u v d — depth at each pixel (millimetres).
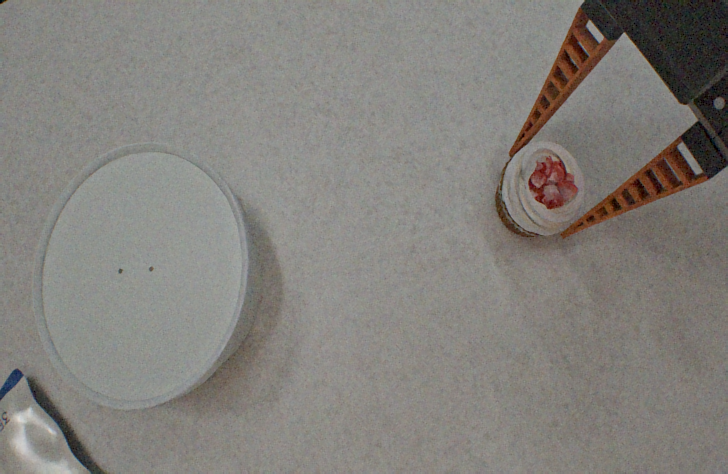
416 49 357
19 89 355
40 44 364
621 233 326
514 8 366
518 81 352
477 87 350
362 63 355
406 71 353
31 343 309
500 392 303
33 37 366
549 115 279
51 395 302
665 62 100
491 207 330
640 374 304
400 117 345
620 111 347
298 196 332
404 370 306
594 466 291
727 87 171
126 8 369
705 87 95
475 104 347
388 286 318
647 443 294
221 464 294
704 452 291
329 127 344
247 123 344
